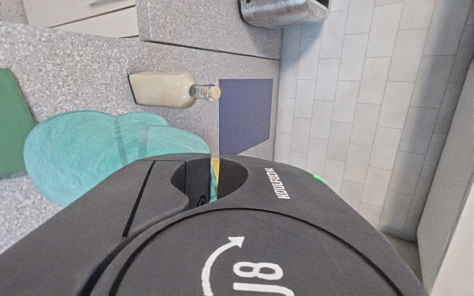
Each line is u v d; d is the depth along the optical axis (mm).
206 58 561
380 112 769
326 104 860
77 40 332
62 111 333
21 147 296
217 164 604
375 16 712
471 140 493
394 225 832
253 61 745
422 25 657
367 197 861
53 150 206
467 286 489
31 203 323
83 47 340
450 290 508
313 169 954
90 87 358
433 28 646
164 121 231
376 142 798
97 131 201
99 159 177
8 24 271
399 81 719
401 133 750
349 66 786
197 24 516
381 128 779
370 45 738
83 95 352
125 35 532
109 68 376
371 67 751
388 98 746
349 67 787
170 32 461
